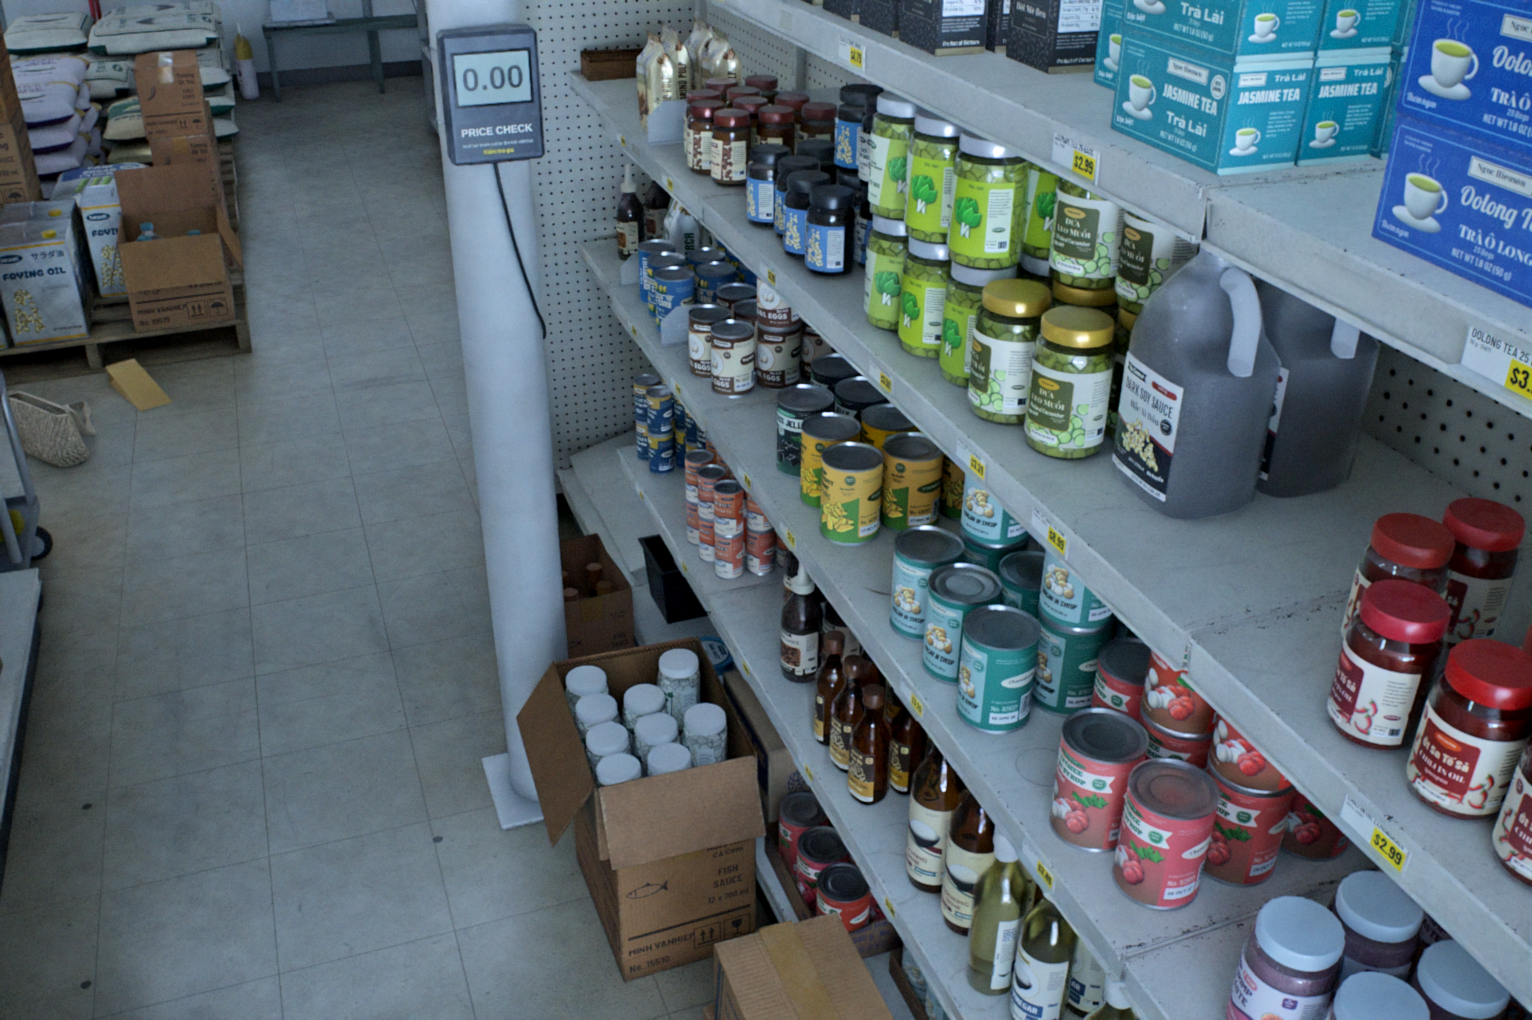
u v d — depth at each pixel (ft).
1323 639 3.418
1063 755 4.331
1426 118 2.362
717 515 7.811
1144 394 3.893
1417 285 2.322
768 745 7.443
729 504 7.745
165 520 12.047
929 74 3.872
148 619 10.679
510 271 7.098
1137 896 4.183
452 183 6.893
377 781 9.036
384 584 11.156
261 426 13.718
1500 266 2.266
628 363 11.570
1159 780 4.149
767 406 7.335
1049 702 5.008
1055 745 4.867
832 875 6.965
